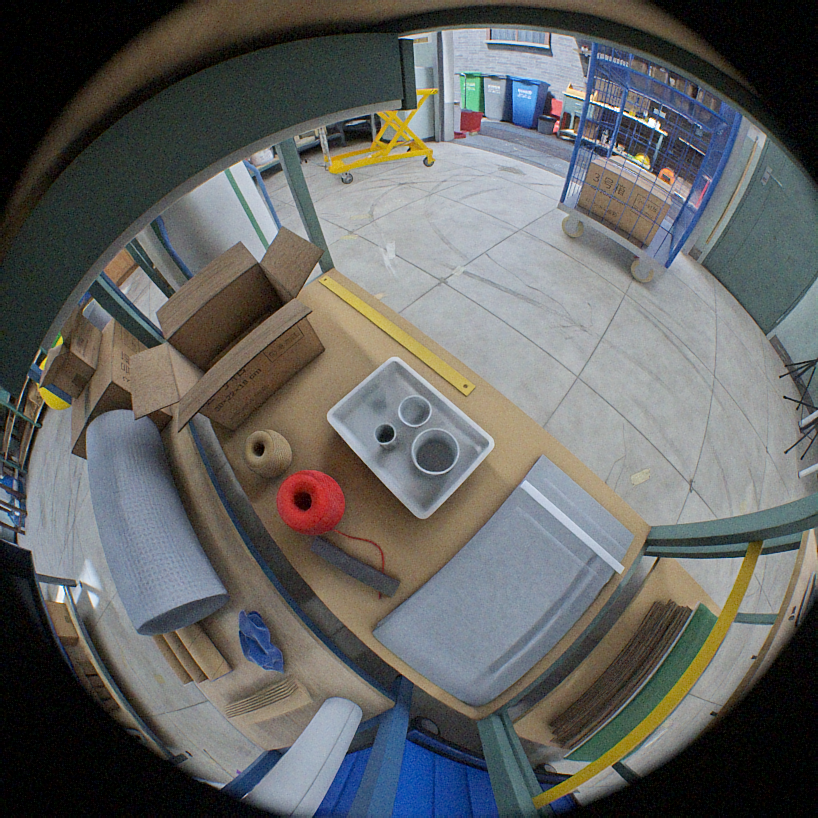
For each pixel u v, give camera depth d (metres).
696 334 0.826
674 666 0.149
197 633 0.297
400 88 0.159
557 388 0.751
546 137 2.393
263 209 0.665
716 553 0.219
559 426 0.699
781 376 0.630
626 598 0.448
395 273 1.006
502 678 0.272
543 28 0.050
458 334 0.855
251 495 0.464
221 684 0.254
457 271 0.995
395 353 0.595
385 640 0.328
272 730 0.197
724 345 0.792
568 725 0.182
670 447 0.628
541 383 0.762
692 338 0.816
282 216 1.371
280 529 0.434
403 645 0.318
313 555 0.413
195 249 0.530
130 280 1.439
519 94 2.186
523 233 1.120
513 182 1.439
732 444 0.582
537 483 0.439
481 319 0.879
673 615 0.255
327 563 0.406
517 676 0.271
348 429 0.516
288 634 0.360
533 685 0.268
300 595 0.526
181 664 0.228
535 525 0.406
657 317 0.870
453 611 0.348
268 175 1.960
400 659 0.317
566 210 0.970
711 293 0.967
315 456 0.499
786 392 0.606
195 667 0.232
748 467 0.518
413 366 0.578
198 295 0.478
